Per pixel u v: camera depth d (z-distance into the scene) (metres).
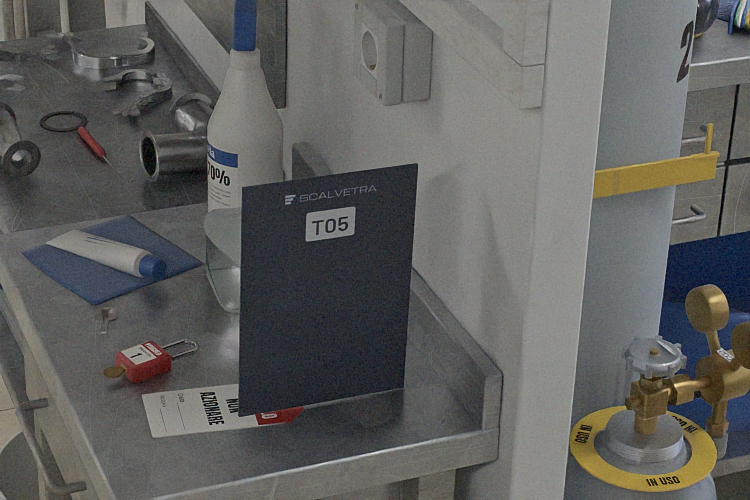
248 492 1.739
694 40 2.559
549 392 1.782
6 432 3.271
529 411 1.784
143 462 1.751
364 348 1.831
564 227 1.697
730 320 2.850
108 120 2.515
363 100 2.030
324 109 2.152
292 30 2.213
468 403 1.835
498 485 1.849
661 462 1.965
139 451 1.766
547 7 1.582
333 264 1.771
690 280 3.311
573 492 1.994
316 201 1.731
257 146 2.074
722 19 2.626
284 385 1.815
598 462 1.972
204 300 2.013
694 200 2.618
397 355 1.851
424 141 1.887
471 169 1.789
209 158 2.105
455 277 1.868
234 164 2.081
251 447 1.778
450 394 1.867
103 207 2.298
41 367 1.941
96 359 1.904
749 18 2.569
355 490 1.789
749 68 2.525
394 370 1.858
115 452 1.764
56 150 2.431
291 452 1.772
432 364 1.908
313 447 1.781
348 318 1.807
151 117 2.527
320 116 2.168
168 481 1.726
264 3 2.243
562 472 1.837
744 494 3.177
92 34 2.772
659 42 1.892
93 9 2.939
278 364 1.801
